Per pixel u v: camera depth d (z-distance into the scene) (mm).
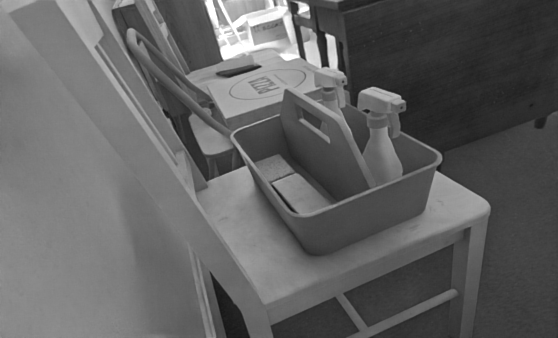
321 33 1178
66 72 294
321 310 1003
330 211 520
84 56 292
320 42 1196
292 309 582
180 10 1692
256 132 806
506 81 1143
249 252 633
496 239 1065
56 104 500
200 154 1944
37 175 365
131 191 709
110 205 550
